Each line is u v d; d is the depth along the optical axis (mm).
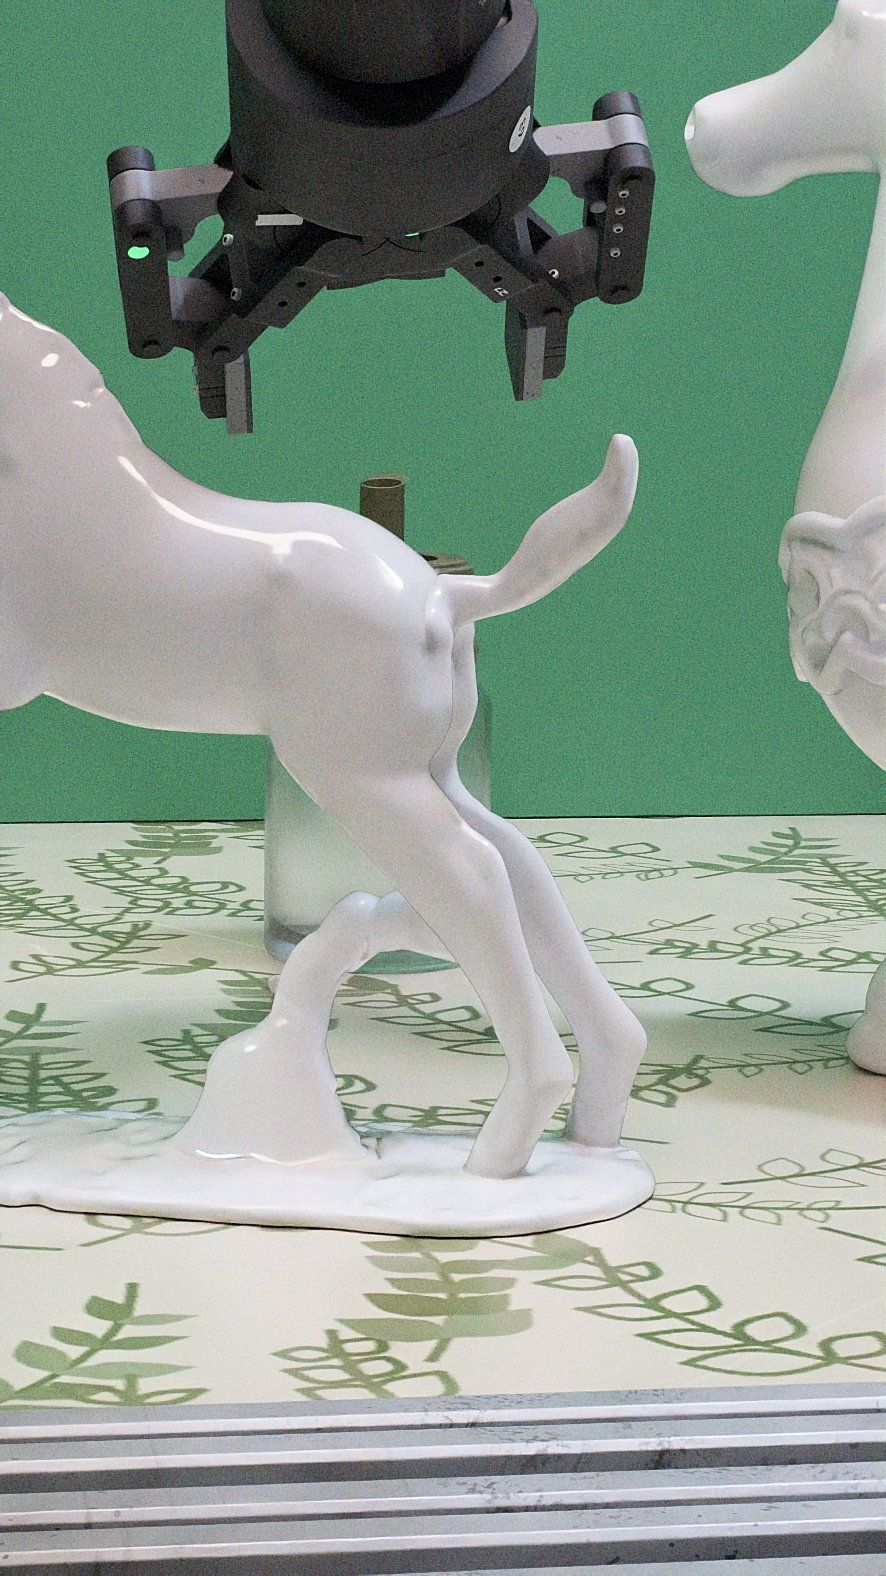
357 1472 651
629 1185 928
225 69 1438
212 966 1206
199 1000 1156
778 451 1492
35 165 1432
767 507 1495
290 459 1463
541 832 1466
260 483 1462
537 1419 674
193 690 937
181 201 1001
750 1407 680
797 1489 638
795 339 1487
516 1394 683
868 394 1054
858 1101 1042
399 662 920
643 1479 639
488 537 1479
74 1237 895
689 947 1249
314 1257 882
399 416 1467
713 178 1101
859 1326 835
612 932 1272
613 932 1272
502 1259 883
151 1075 1058
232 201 997
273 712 932
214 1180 923
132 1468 645
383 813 924
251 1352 810
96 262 1440
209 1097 940
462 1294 854
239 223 1003
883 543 1036
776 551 1498
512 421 1474
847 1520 621
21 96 1427
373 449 1467
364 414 1465
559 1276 870
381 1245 893
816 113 1069
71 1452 648
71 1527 618
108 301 1443
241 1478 648
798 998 1173
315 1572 607
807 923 1293
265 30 948
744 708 1505
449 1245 894
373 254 1023
